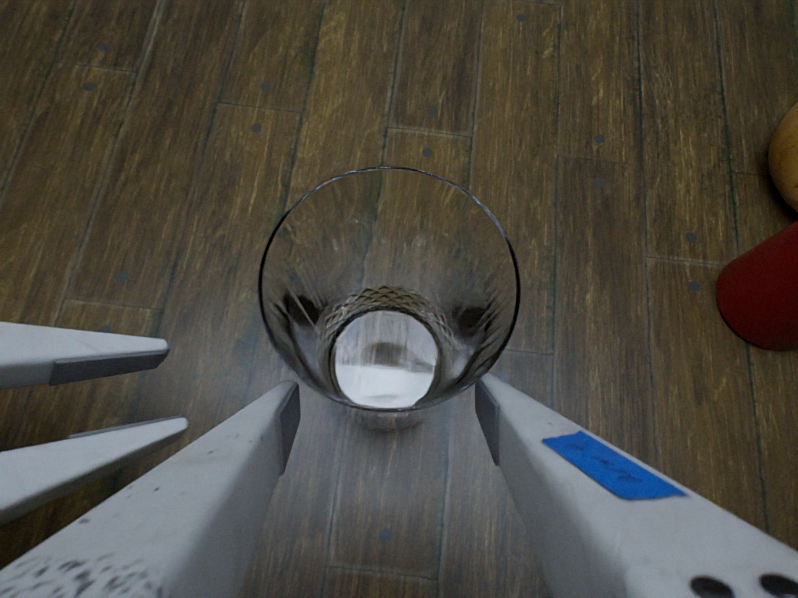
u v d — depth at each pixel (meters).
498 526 0.247
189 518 0.085
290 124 0.314
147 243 0.286
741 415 0.269
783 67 0.341
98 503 0.244
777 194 0.311
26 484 0.135
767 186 0.313
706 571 0.068
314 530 0.244
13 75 0.317
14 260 0.280
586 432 0.116
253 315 0.276
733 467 0.260
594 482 0.092
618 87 0.332
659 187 0.310
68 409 0.257
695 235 0.301
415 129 0.316
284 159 0.306
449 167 0.309
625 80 0.334
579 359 0.275
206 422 0.257
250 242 0.289
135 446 0.156
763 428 0.267
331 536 0.243
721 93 0.333
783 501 0.256
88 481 0.155
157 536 0.079
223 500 0.094
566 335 0.279
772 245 0.251
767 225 0.304
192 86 0.320
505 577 0.241
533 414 0.129
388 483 0.252
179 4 0.339
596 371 0.273
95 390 0.260
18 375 0.155
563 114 0.324
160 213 0.292
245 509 0.107
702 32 0.348
